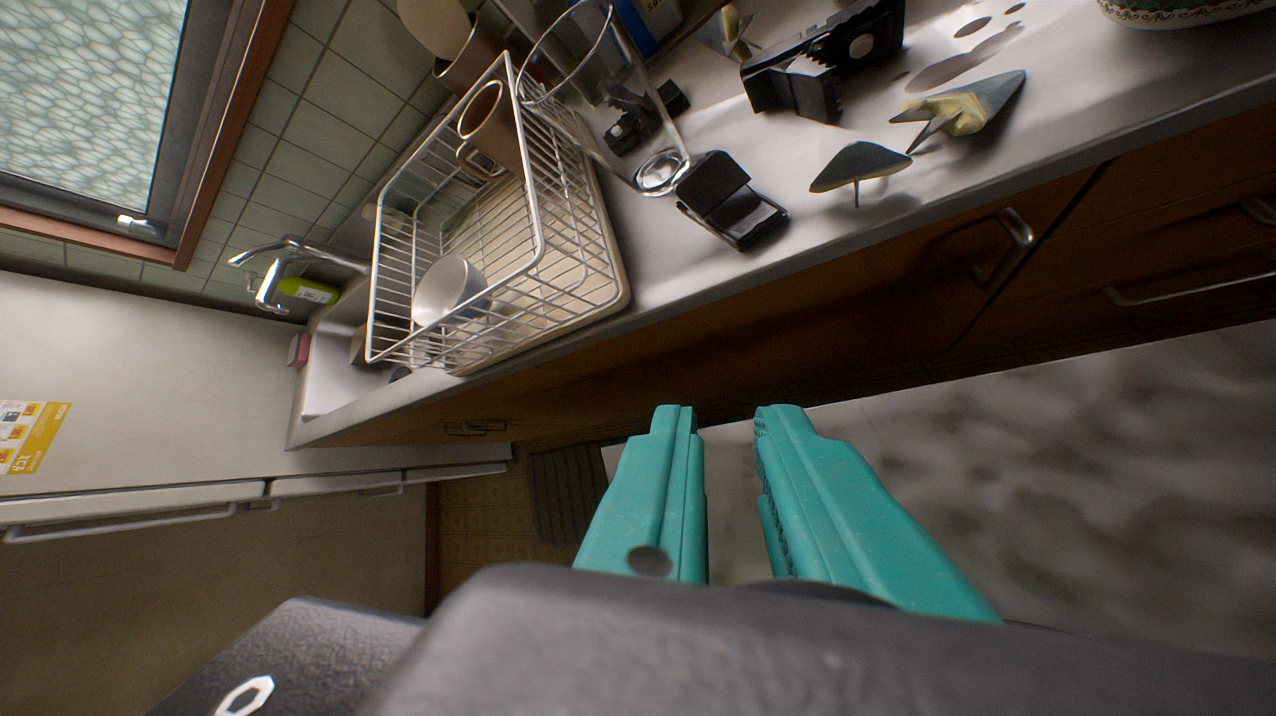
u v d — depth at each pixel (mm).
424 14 405
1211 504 192
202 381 894
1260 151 218
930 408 268
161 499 772
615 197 390
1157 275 416
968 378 260
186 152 648
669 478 66
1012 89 202
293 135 566
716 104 336
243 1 438
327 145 588
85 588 1003
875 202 237
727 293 307
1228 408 196
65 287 789
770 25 320
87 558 1023
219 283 910
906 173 231
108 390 777
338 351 1027
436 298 460
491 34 402
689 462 71
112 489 737
